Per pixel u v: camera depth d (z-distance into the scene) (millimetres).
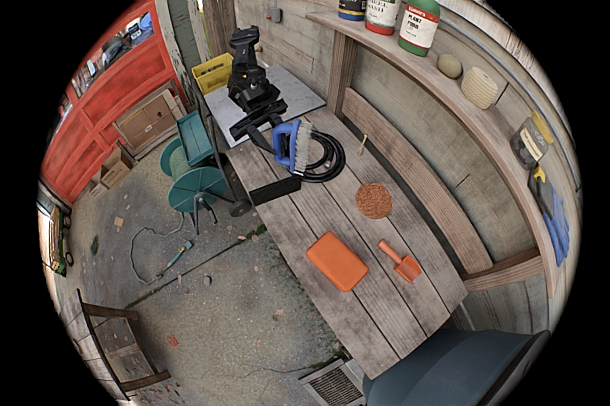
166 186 1680
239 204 1452
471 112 280
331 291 627
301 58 1009
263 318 1332
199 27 1257
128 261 1404
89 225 1490
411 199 905
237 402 1039
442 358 439
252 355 1222
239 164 783
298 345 1267
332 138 799
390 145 741
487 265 524
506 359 213
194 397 999
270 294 1397
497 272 449
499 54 212
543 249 192
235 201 1486
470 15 183
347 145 825
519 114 271
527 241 382
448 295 614
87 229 1468
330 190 750
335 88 769
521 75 188
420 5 214
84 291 1178
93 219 1522
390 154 769
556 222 171
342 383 1115
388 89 663
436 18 229
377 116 713
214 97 995
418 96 571
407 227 706
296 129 431
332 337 1293
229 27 1395
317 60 900
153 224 1546
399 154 723
